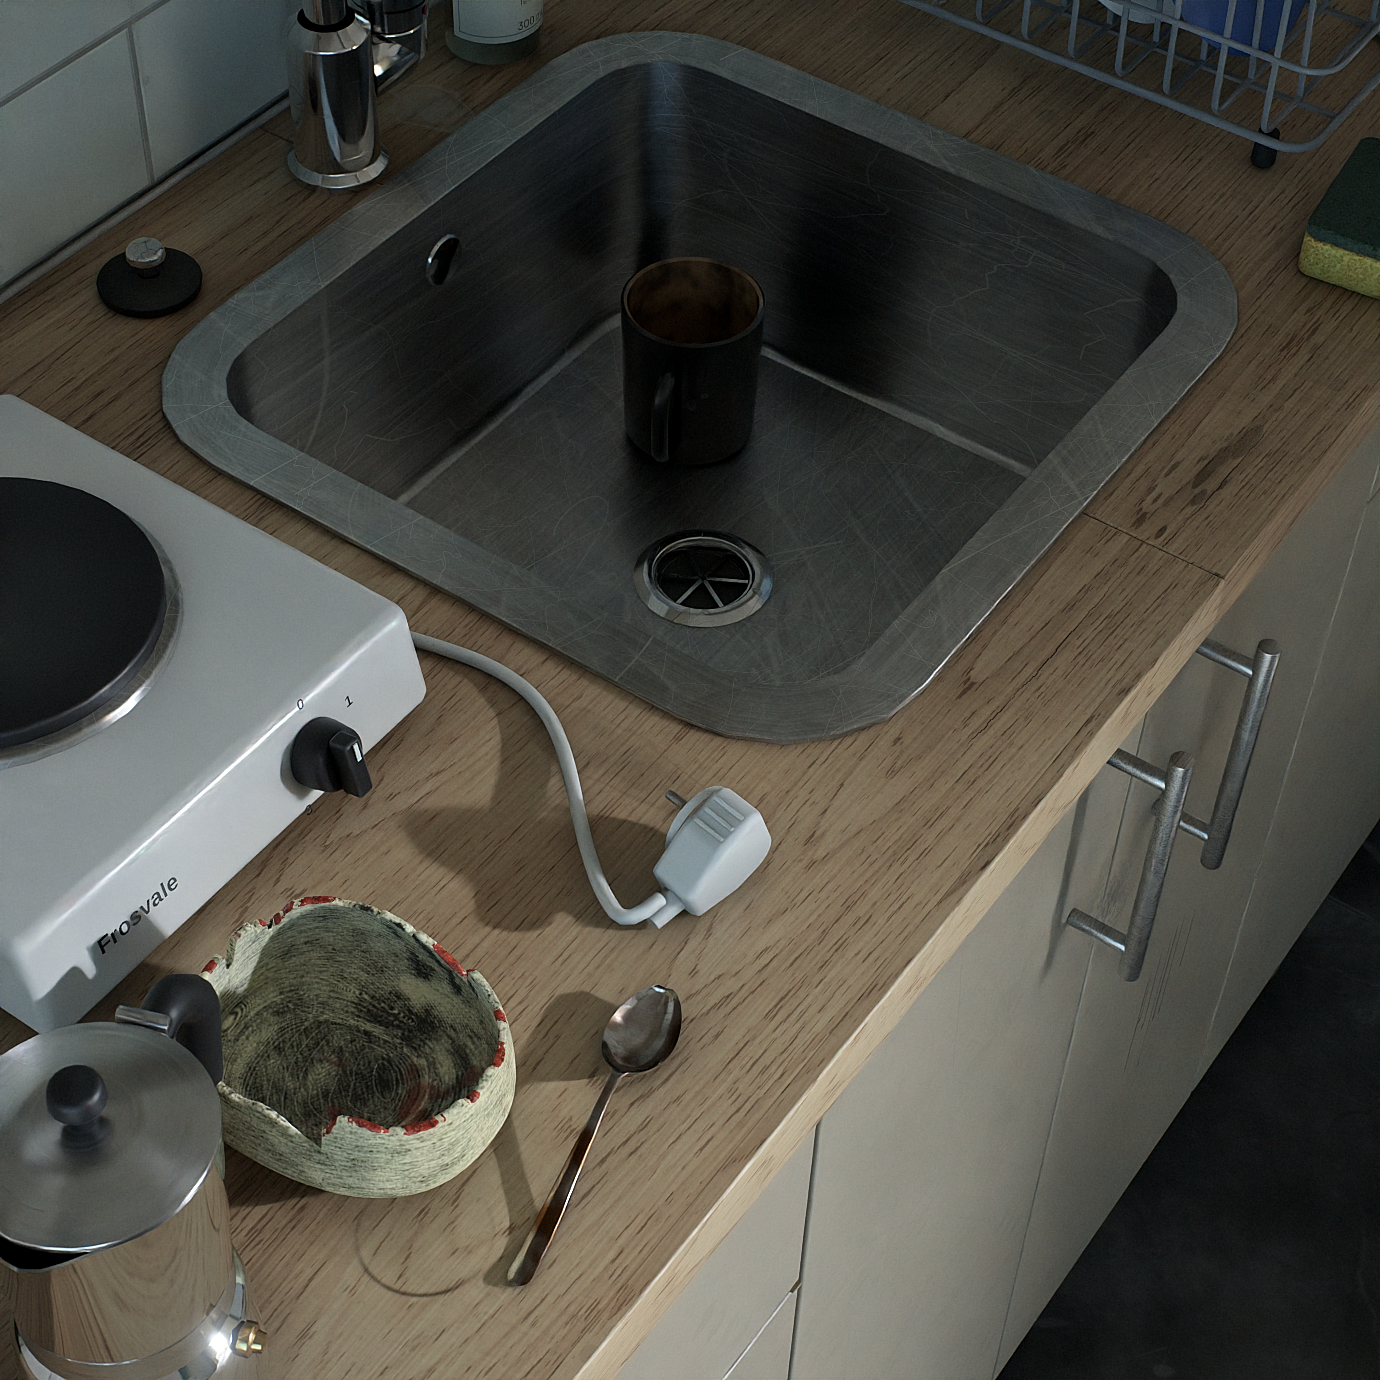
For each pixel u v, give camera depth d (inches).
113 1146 31.12
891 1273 53.88
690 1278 38.50
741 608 55.68
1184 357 51.39
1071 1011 57.34
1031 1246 66.22
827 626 55.56
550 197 57.97
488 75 57.73
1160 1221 78.94
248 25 54.84
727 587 56.51
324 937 39.58
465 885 41.94
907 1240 53.76
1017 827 43.12
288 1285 36.88
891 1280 54.18
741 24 59.42
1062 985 55.35
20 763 40.19
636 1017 40.04
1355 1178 80.19
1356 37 58.09
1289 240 54.40
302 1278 36.96
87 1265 30.69
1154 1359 75.74
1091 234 54.22
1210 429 50.18
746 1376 47.52
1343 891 88.01
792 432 59.84
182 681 41.52
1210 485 49.07
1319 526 56.46
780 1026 40.21
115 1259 30.84
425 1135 36.06
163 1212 30.80
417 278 54.90
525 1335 36.44
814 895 42.00
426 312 55.73
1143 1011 64.70
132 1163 31.02
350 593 42.99
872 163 56.62
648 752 44.03
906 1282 55.51
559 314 60.45
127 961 39.71
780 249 59.74
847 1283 50.96
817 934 41.46
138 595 42.10
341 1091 38.82
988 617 46.48
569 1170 37.96
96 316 51.57
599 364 61.31
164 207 54.08
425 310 55.67
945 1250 57.44
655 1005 40.16
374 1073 39.08
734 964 41.00
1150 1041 67.45
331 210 54.17
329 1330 36.41
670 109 58.88
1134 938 51.83
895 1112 48.06
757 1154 38.62
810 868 42.39
